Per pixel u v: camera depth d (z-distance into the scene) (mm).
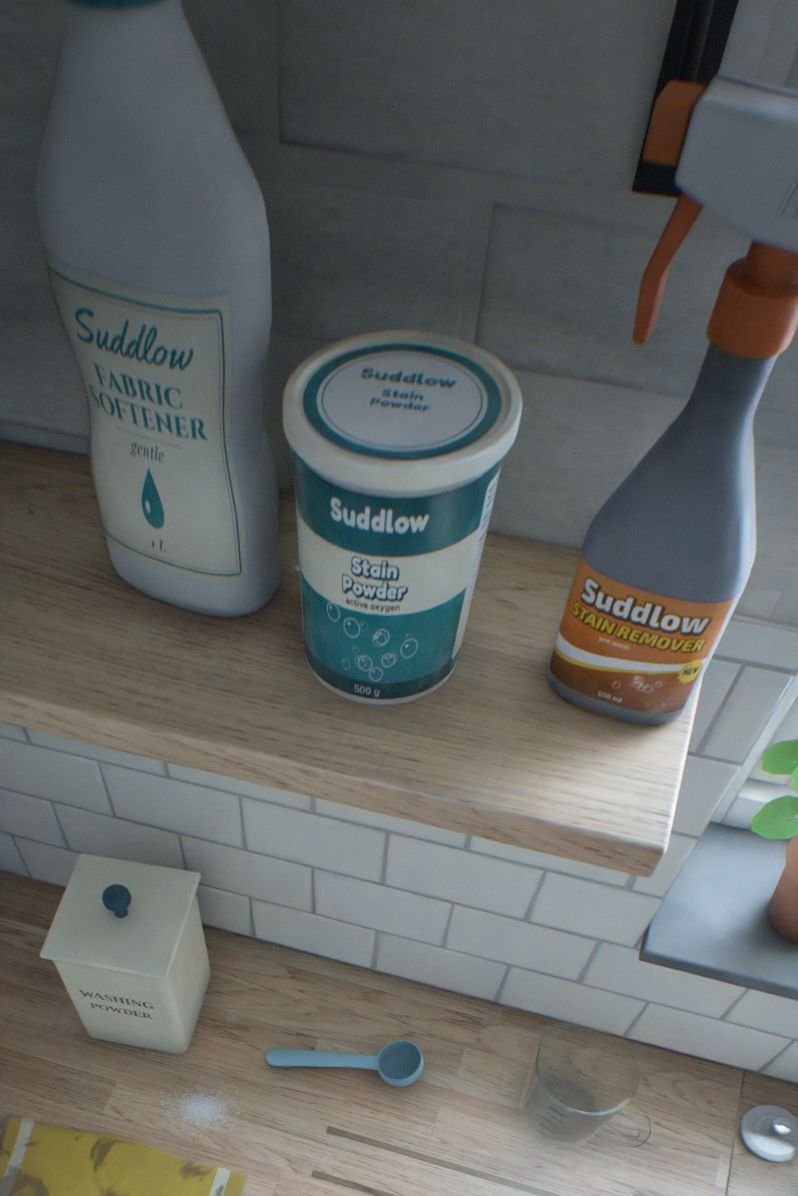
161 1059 990
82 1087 978
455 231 436
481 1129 945
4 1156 945
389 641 453
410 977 1015
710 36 353
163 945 845
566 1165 926
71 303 408
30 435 601
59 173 370
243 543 481
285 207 449
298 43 397
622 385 469
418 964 987
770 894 831
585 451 501
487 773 470
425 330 475
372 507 391
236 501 462
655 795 461
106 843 977
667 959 809
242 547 483
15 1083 982
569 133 394
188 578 504
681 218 320
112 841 970
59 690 504
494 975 960
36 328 538
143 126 344
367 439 382
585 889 798
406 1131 946
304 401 395
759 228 309
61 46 424
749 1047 924
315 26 391
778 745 731
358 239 451
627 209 410
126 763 850
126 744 507
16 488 581
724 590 408
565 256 430
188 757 500
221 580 499
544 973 930
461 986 998
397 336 412
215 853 929
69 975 875
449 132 406
